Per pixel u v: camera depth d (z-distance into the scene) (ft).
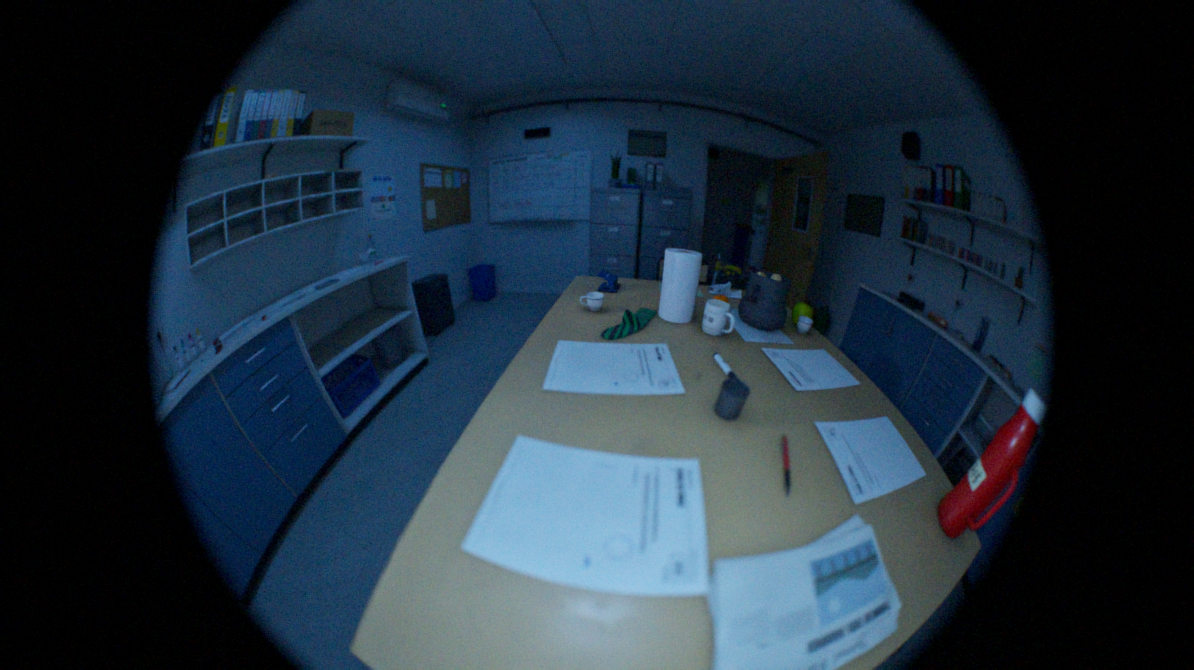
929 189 1.984
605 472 1.138
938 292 2.675
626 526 0.880
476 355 6.525
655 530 0.855
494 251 10.626
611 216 7.519
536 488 1.028
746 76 4.511
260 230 1.413
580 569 0.701
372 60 2.148
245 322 1.327
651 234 7.638
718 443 1.284
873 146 3.877
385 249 5.533
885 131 3.024
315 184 2.602
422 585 0.497
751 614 0.433
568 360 2.016
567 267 10.672
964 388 1.258
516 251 10.548
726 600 0.515
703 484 1.054
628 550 0.779
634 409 1.554
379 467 3.006
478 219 9.998
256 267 1.661
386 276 4.920
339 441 2.826
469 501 0.915
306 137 1.576
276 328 1.687
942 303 2.551
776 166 7.459
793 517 0.792
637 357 2.096
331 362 3.012
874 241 5.148
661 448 1.276
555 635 0.445
